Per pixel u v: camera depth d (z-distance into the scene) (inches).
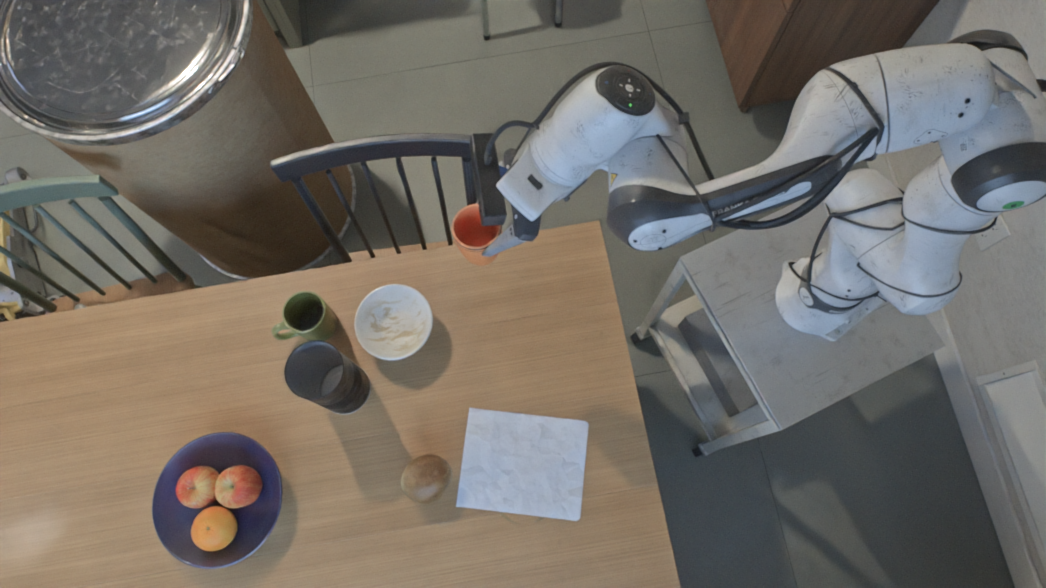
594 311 54.52
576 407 52.42
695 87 93.60
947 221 36.89
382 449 51.93
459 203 89.69
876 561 76.09
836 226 44.18
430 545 49.89
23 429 53.09
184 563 49.99
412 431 52.25
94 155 56.63
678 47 95.47
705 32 96.04
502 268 55.74
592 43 96.02
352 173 90.78
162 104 54.15
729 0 82.71
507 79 94.76
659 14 97.08
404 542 50.00
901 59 28.52
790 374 54.37
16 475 52.11
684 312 75.83
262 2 87.93
